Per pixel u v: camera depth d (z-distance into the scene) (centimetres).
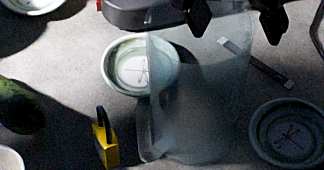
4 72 97.1
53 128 92.2
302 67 97.6
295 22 102.0
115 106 94.0
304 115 91.8
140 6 97.5
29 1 103.1
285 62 98.1
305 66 97.7
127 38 97.5
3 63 98.0
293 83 95.6
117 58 97.0
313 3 104.0
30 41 100.1
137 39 97.9
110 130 83.9
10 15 102.7
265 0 69.7
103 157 87.5
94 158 89.7
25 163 89.3
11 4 102.2
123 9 97.4
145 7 97.5
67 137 91.4
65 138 91.3
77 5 103.8
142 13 98.0
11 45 99.7
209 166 89.1
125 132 91.8
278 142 90.0
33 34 100.8
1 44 99.8
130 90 94.1
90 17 102.6
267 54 98.8
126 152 90.2
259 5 70.0
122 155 89.9
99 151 88.2
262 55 98.7
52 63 98.0
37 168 88.9
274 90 95.5
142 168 88.9
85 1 104.2
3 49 99.3
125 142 91.0
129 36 97.6
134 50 97.9
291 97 94.8
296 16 102.6
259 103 94.3
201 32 77.9
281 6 71.9
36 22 102.0
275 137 90.4
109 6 98.0
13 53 98.9
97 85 95.9
